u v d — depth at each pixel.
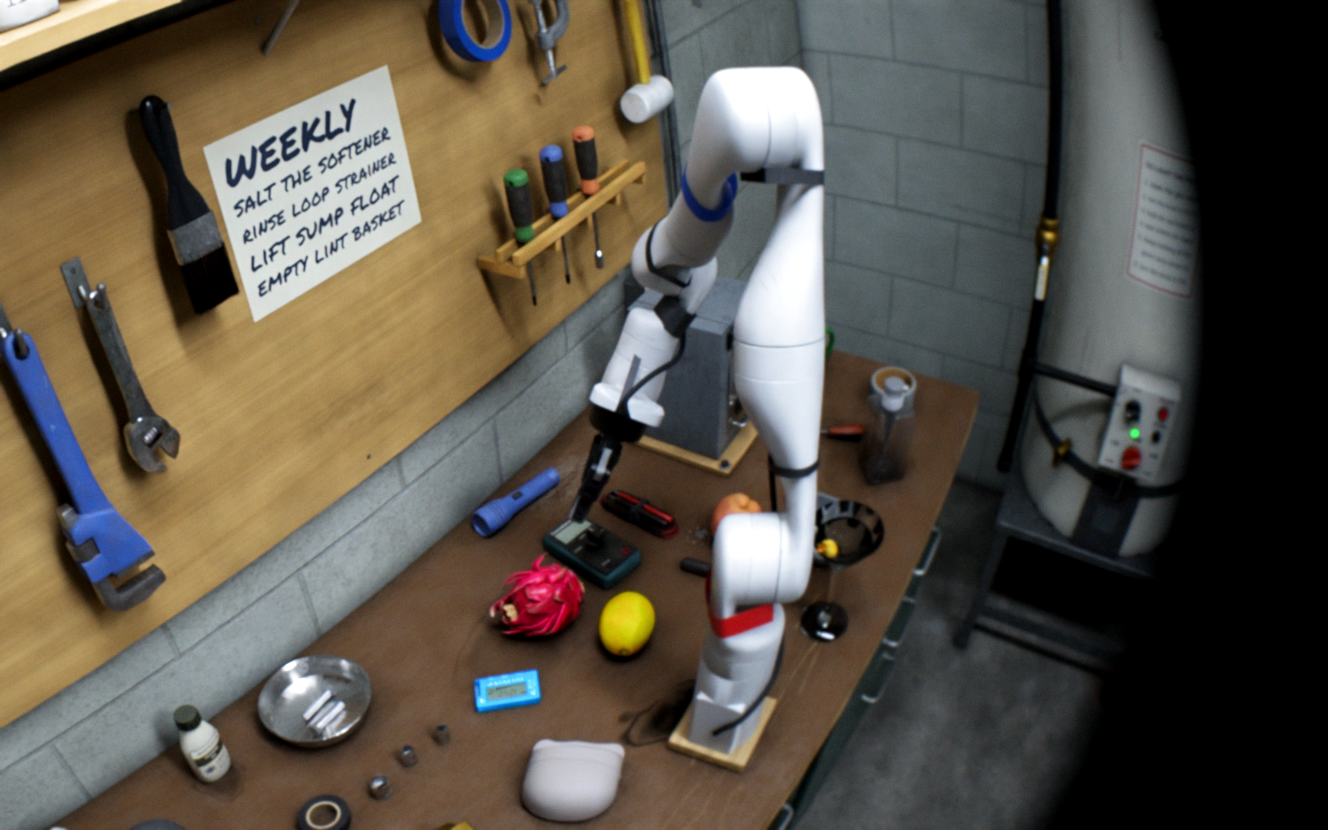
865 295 2.067
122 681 1.065
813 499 0.691
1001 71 1.437
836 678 0.858
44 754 1.021
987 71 1.473
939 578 1.706
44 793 1.034
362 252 1.107
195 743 1.028
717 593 0.745
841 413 1.267
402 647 1.188
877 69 1.759
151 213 0.928
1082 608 1.331
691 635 1.025
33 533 0.927
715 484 1.252
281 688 1.160
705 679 0.817
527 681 1.049
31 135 0.836
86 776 1.067
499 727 1.013
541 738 0.975
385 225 1.120
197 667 1.132
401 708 1.092
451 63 1.131
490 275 1.262
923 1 1.553
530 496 1.348
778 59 1.835
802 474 0.683
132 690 1.078
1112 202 0.943
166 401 0.989
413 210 1.143
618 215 1.441
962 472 1.928
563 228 1.216
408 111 1.104
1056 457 1.163
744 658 0.758
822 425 1.263
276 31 0.926
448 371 1.252
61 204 0.869
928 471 1.068
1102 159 0.951
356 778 1.010
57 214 0.869
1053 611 1.391
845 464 1.167
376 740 1.056
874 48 1.740
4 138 0.821
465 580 1.266
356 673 1.137
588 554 1.187
